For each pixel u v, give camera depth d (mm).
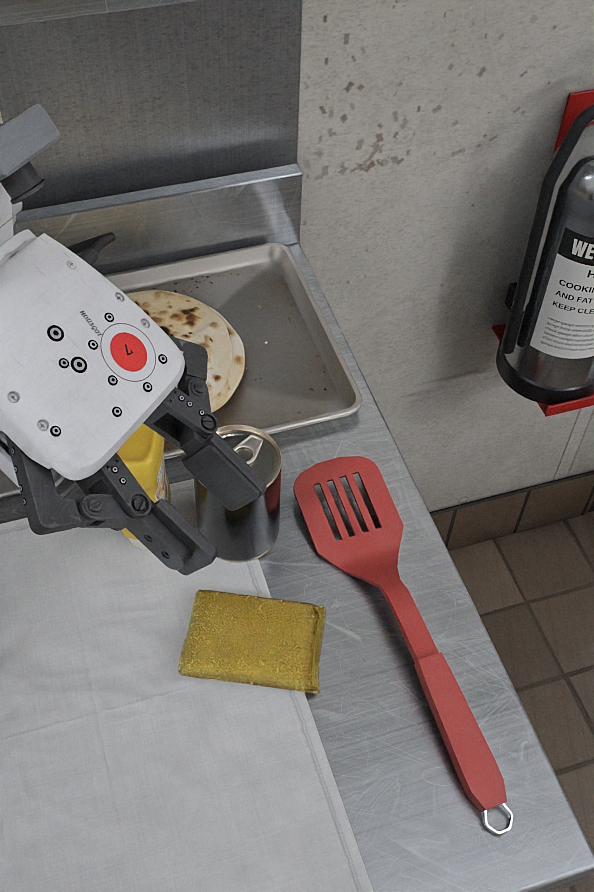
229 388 1025
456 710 808
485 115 1198
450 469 1781
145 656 857
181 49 1010
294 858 757
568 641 1882
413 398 1586
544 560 1991
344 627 881
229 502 536
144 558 917
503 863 761
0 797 780
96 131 1051
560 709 1797
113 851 757
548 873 757
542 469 1880
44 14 670
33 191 415
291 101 1096
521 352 1375
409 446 1686
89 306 488
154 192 1088
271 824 773
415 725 827
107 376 481
